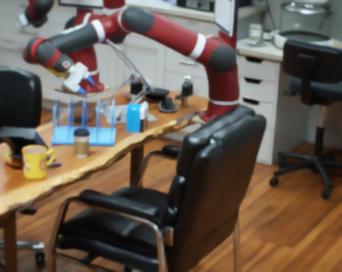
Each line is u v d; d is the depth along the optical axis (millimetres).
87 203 3128
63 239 3327
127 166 5257
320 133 5054
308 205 4813
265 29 5432
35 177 2999
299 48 4681
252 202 4820
